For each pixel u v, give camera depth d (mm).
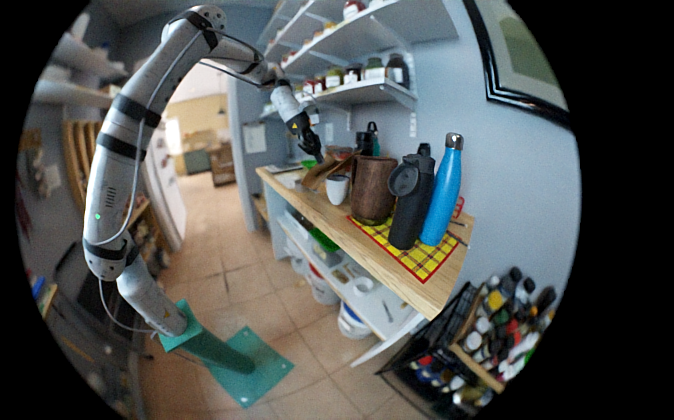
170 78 137
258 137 1540
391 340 289
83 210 368
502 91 129
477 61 167
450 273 208
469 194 371
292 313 923
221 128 5091
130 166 140
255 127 1488
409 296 211
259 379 465
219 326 778
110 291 395
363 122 778
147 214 1167
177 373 354
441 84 349
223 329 763
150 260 1196
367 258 309
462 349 127
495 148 238
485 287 242
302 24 607
